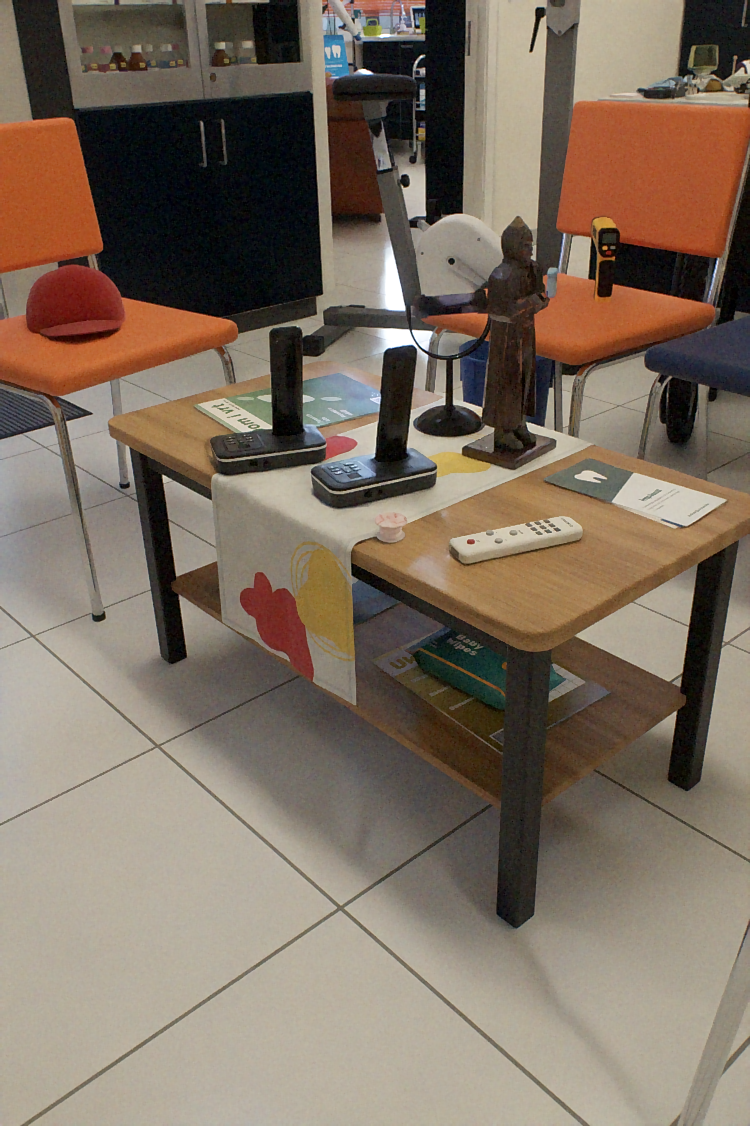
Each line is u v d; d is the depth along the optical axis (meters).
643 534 1.195
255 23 3.602
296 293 3.765
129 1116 1.046
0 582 2.071
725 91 3.700
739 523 1.216
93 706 1.682
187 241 3.392
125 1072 1.090
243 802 1.464
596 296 2.047
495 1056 1.096
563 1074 1.075
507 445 1.397
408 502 1.290
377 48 8.374
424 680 1.439
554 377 2.434
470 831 1.400
